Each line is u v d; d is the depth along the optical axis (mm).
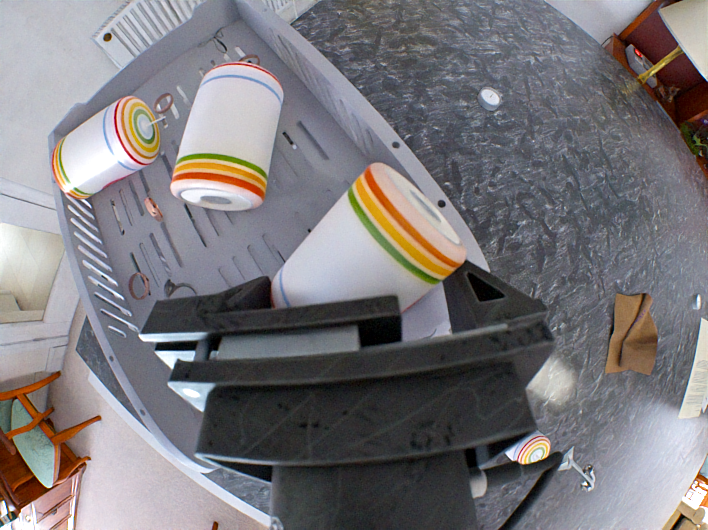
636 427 336
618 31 549
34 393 999
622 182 373
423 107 372
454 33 388
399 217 88
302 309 77
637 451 331
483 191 364
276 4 1071
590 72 393
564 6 637
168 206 168
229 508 1118
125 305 158
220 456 51
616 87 394
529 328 61
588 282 357
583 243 361
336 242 101
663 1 270
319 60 139
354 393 61
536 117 376
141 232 167
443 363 59
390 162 144
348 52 379
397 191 90
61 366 1141
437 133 369
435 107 373
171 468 1129
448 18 391
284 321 75
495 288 104
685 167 386
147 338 78
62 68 470
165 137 172
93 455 1108
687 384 342
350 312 74
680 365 346
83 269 131
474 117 373
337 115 165
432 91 375
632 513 312
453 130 370
